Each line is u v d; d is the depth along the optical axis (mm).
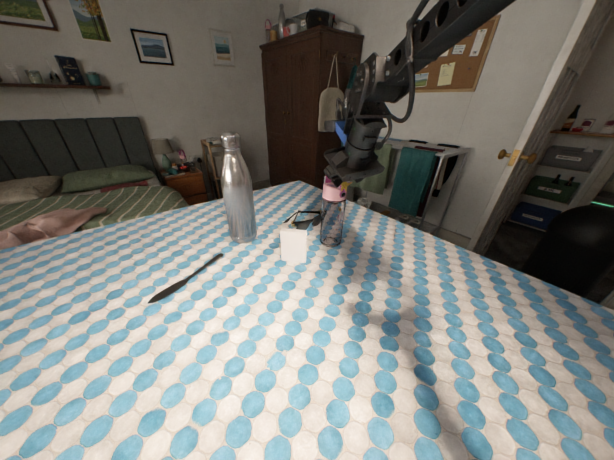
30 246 650
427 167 1701
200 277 541
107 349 385
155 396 325
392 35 2071
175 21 2190
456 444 281
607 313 457
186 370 356
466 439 286
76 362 366
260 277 543
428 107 2020
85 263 585
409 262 597
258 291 503
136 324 428
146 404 316
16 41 1709
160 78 2295
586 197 2301
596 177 2214
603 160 2160
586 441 285
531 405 318
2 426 294
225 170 552
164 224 768
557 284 1448
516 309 464
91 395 325
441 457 271
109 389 332
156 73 2261
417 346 393
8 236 1075
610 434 291
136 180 2075
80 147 2098
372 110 406
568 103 2219
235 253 627
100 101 2105
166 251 633
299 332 415
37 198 1561
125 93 2185
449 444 281
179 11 2178
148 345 392
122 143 2273
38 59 1802
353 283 527
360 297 490
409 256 619
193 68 2424
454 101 1857
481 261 602
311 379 346
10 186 1683
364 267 578
